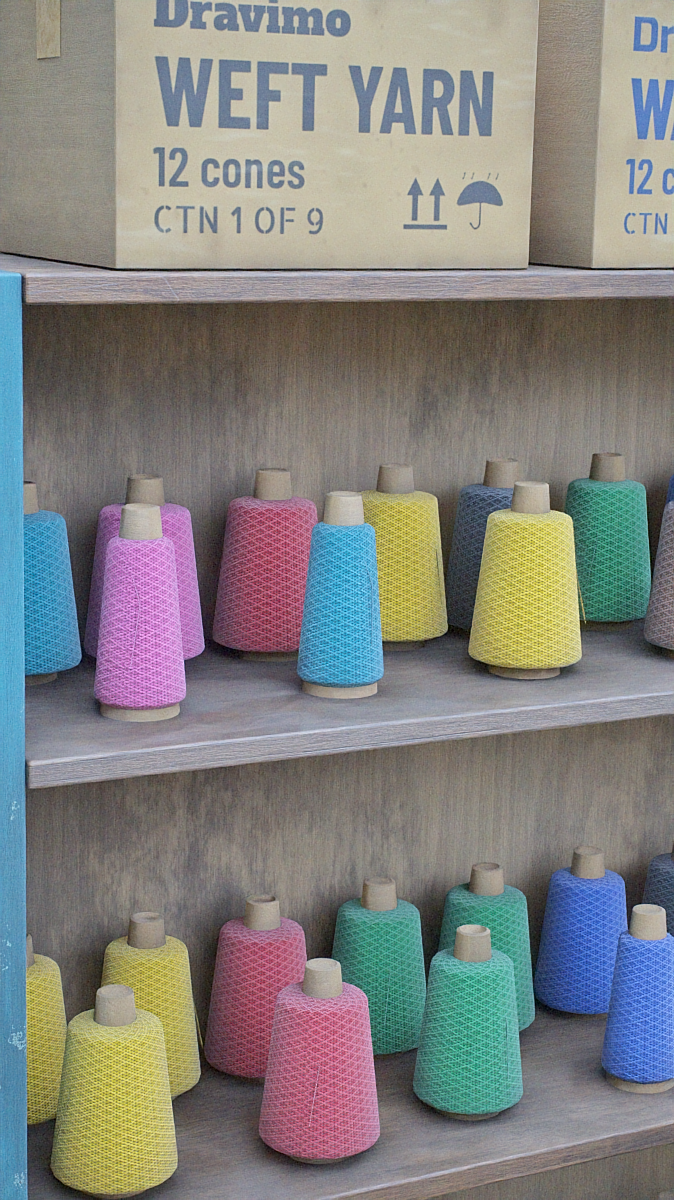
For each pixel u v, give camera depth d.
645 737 2.027
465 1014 1.708
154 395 1.735
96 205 1.429
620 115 1.553
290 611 1.703
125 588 1.516
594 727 1.998
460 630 1.855
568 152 1.578
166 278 1.404
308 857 1.883
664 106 1.572
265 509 1.694
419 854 1.935
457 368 1.859
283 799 1.860
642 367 1.946
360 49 1.458
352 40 1.454
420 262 1.510
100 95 1.408
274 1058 1.646
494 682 1.671
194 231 1.428
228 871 1.849
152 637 1.521
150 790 1.800
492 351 1.871
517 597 1.663
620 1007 1.788
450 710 1.583
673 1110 1.761
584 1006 1.923
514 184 1.533
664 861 1.986
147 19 1.386
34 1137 1.686
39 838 1.762
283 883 1.876
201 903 1.843
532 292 1.533
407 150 1.489
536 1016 1.948
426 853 1.939
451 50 1.490
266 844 1.861
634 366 1.942
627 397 1.945
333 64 1.451
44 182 1.515
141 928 1.731
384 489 1.761
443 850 1.947
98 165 1.420
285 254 1.461
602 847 2.029
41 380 1.689
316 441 1.809
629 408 1.948
